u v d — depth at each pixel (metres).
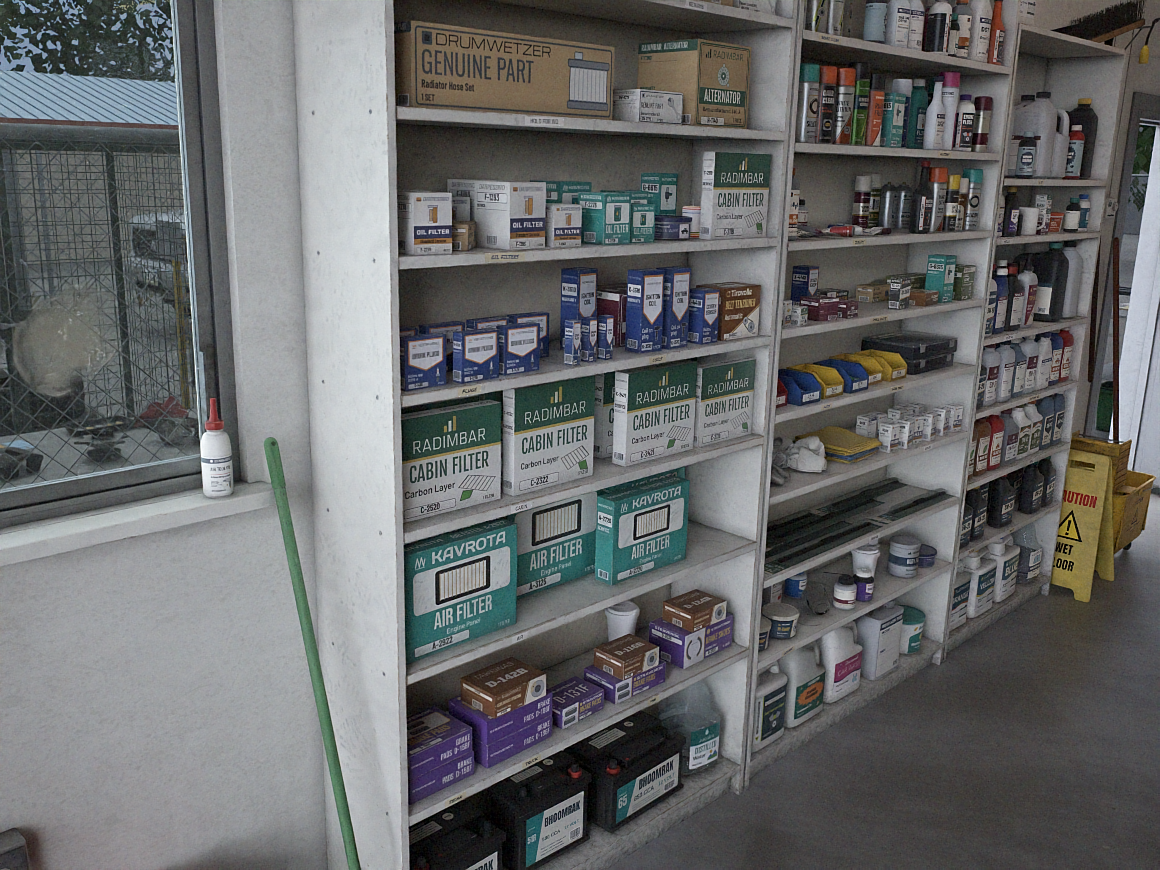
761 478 2.889
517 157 2.446
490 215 2.140
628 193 2.332
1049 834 2.980
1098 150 4.229
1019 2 3.411
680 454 2.652
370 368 2.004
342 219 1.991
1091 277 4.324
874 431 3.537
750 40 2.688
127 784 2.067
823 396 3.084
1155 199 5.995
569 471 2.399
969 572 4.144
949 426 3.731
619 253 2.318
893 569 3.733
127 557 1.979
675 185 2.669
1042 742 3.462
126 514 1.924
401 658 2.105
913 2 3.038
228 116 1.952
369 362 2.003
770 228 2.735
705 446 2.734
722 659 2.938
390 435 1.993
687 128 2.396
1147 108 5.174
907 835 2.960
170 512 1.943
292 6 1.999
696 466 3.040
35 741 1.923
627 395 2.489
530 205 2.142
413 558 2.125
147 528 1.917
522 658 2.784
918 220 3.280
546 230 2.220
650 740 2.881
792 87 2.657
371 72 1.855
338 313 2.052
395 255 1.911
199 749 2.165
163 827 2.141
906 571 3.712
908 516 3.589
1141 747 3.447
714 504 3.016
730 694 3.087
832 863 2.832
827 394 3.094
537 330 2.229
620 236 2.340
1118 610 4.528
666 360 2.502
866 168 3.502
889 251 3.710
